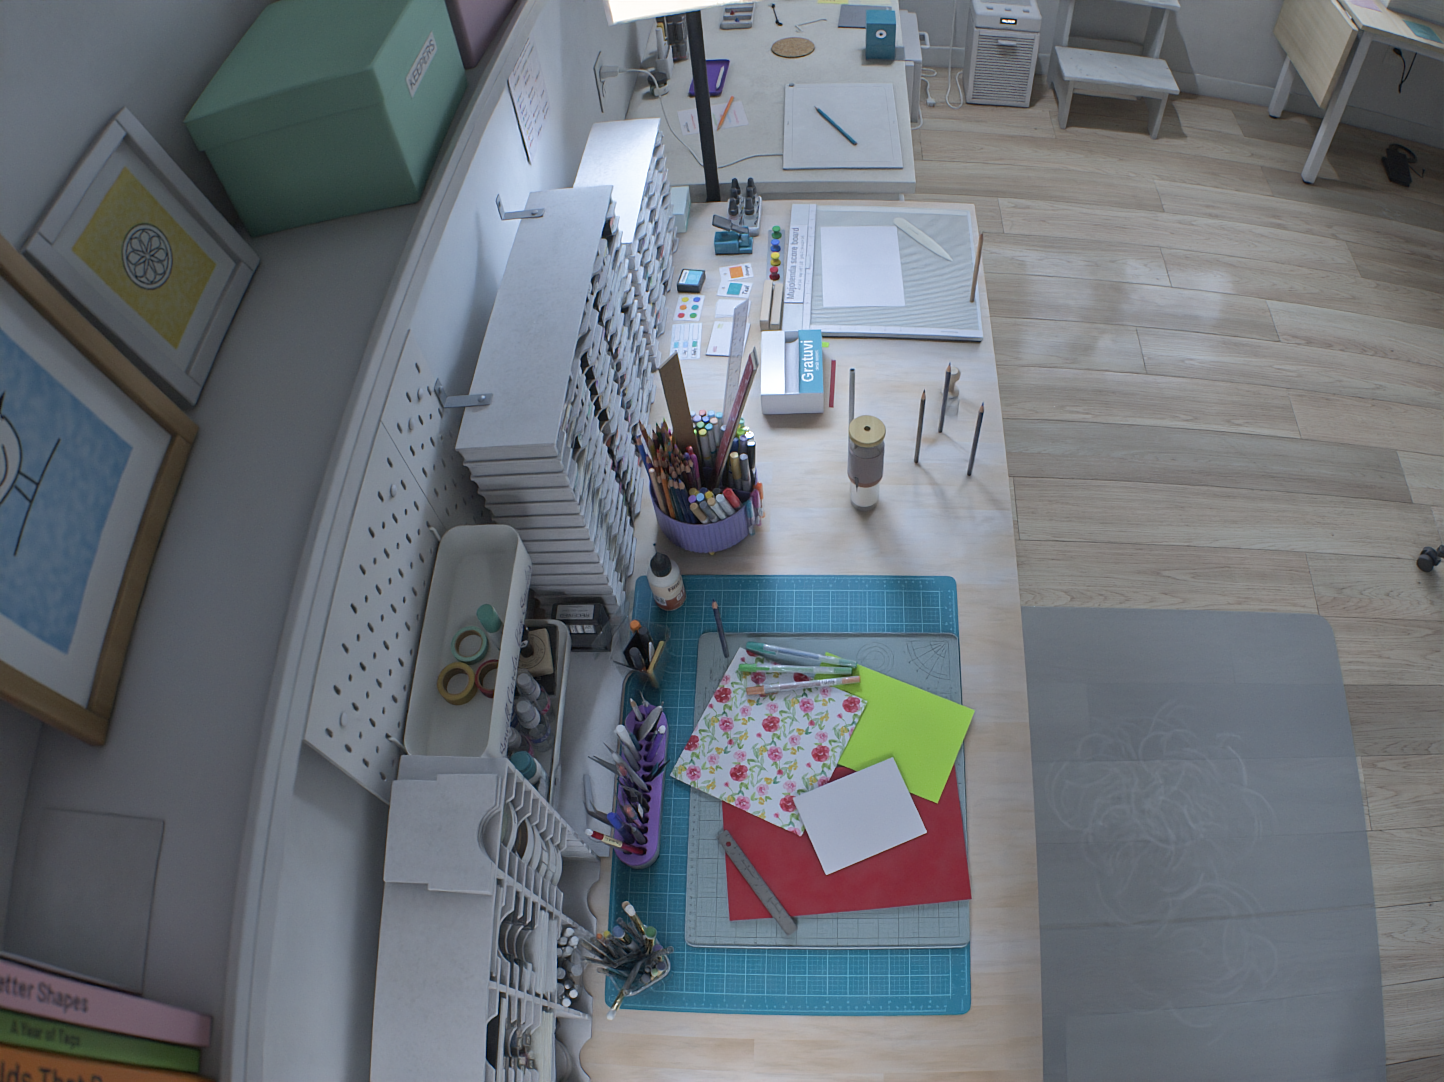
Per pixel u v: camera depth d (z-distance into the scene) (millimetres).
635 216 1344
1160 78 2758
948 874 1262
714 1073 1173
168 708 447
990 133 2953
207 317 536
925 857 1271
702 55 1449
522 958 971
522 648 1179
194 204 502
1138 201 2826
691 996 1208
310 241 583
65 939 395
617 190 1370
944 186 2831
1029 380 2515
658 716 1238
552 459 1033
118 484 456
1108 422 2464
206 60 509
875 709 1349
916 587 1426
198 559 482
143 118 459
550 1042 984
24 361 376
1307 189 2907
